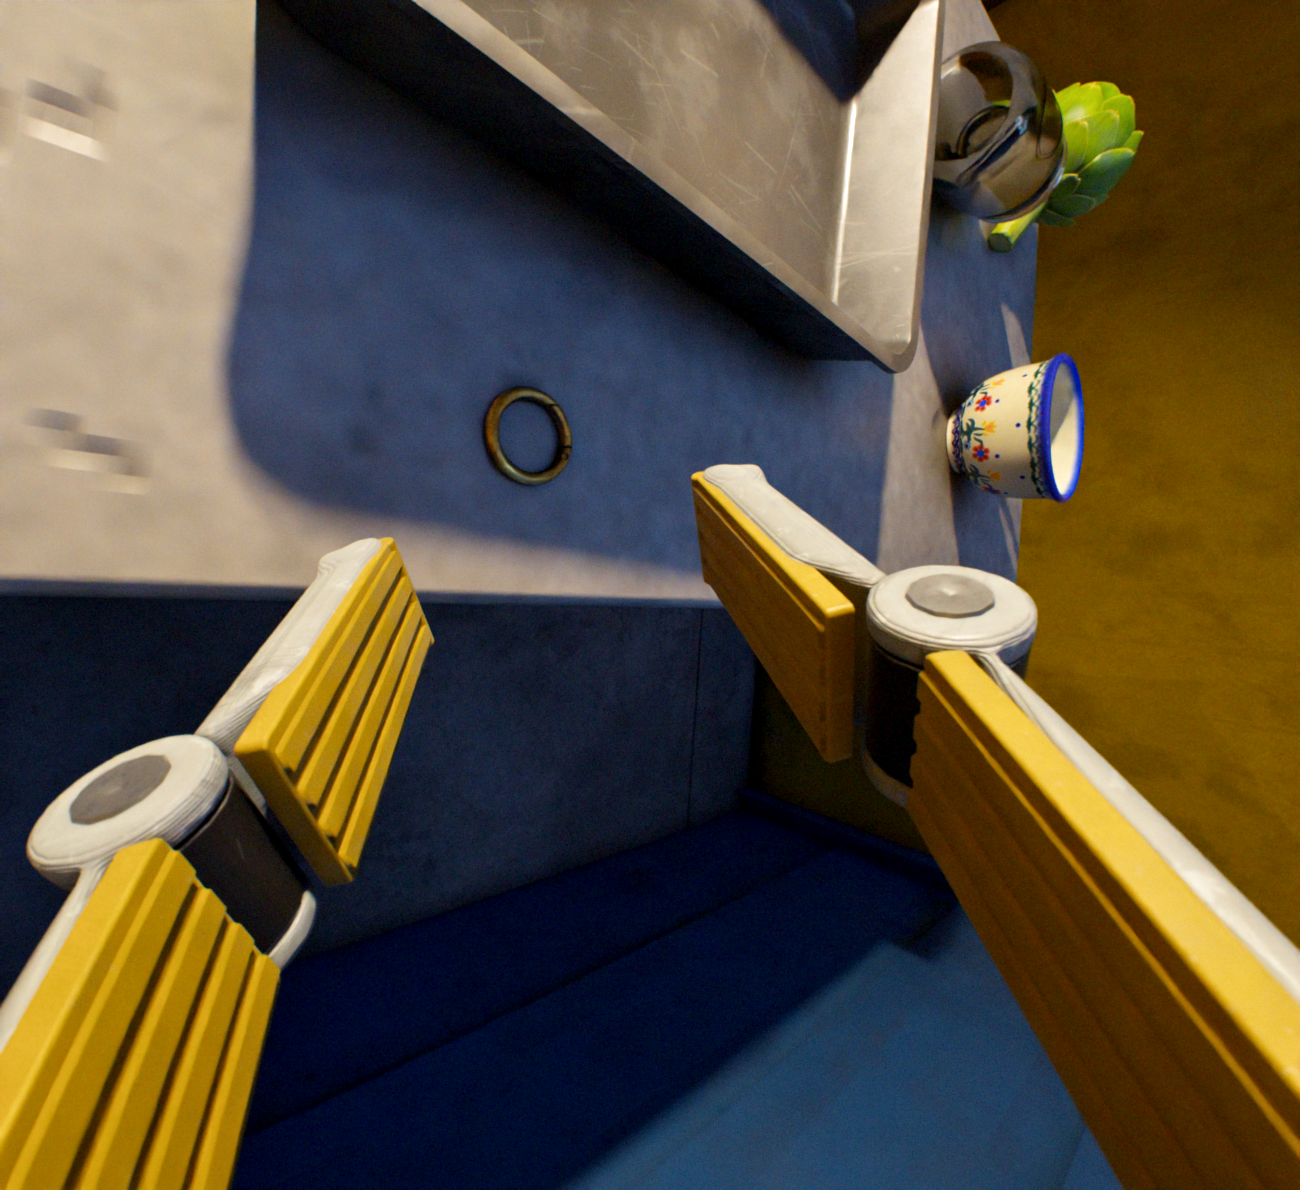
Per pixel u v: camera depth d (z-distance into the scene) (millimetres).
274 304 151
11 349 117
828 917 1154
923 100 299
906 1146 657
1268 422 950
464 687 1105
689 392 258
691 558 265
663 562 254
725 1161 629
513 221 196
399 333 173
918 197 296
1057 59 1189
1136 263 1088
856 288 312
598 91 211
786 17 283
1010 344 546
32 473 121
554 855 1268
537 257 203
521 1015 839
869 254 310
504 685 1163
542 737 1231
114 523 131
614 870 1306
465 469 190
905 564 416
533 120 164
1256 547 957
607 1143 650
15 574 120
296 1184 569
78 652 728
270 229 149
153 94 130
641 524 244
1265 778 937
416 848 1056
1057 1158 645
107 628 748
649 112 228
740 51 262
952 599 62
